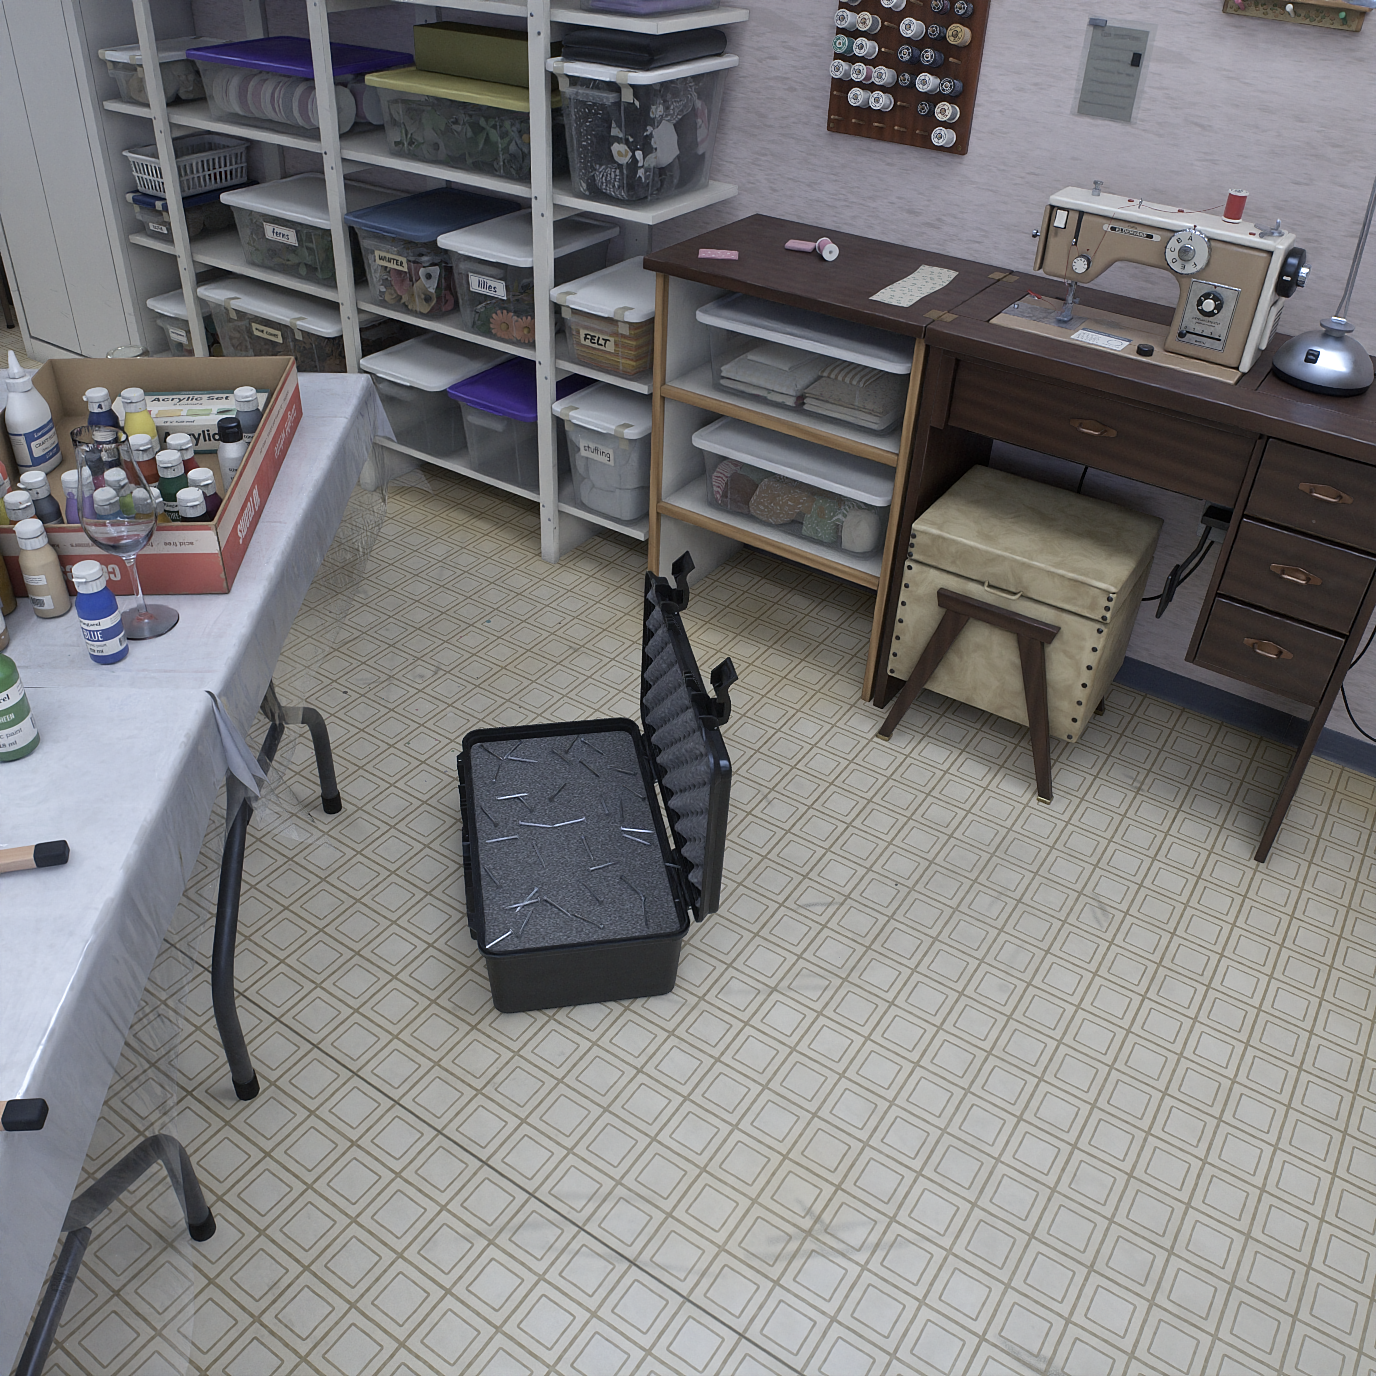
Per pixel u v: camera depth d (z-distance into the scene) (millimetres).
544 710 2321
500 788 1939
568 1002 1736
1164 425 1811
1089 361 1823
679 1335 1374
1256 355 1825
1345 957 1884
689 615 2613
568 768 1986
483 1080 1645
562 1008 1750
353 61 2598
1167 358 1846
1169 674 2404
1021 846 2067
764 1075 1671
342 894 1912
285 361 1546
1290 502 1740
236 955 1801
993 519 2080
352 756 2187
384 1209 1484
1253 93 1849
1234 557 1825
